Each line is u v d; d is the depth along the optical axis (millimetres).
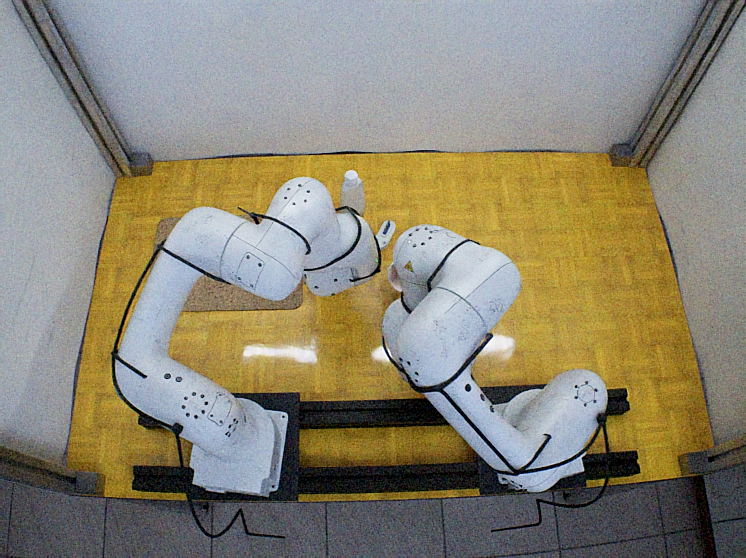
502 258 632
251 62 986
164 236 1128
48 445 887
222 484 811
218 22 903
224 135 1163
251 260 665
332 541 1569
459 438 964
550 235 1141
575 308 1071
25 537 1536
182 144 1171
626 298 1081
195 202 1169
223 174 1200
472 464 906
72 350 998
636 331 1051
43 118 893
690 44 925
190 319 1055
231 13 887
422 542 1570
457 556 1552
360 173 1203
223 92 1052
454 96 1078
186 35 920
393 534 1580
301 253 692
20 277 830
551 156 1229
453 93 1071
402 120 1138
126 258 1110
